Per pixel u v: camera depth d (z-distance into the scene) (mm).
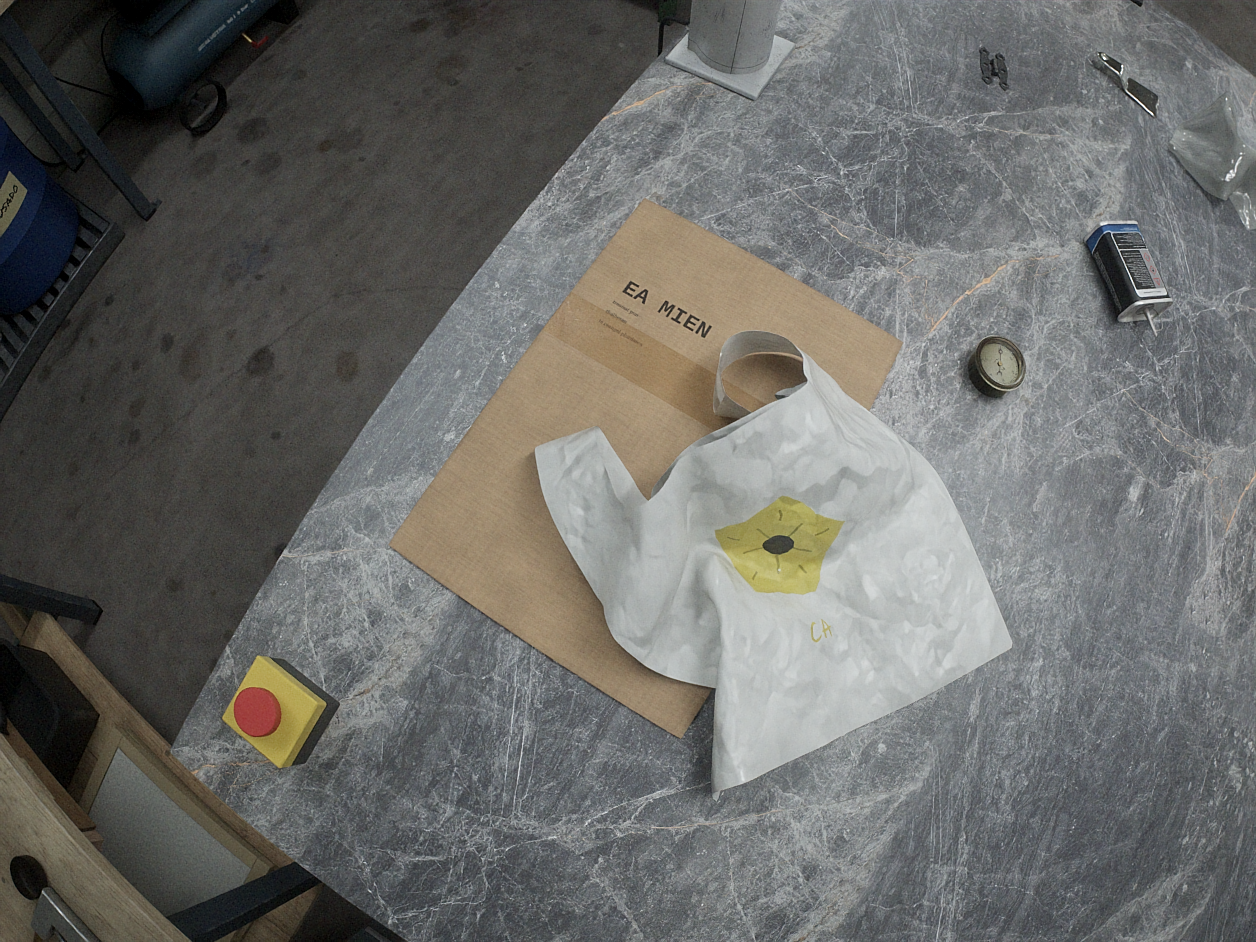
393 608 611
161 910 946
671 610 596
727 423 665
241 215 1649
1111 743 575
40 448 1443
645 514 531
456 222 1637
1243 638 603
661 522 538
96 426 1465
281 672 543
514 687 593
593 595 615
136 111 1793
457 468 647
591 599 614
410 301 1571
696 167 760
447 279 1589
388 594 614
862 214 747
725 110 789
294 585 613
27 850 522
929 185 764
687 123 780
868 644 605
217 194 1673
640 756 577
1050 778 566
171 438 1460
